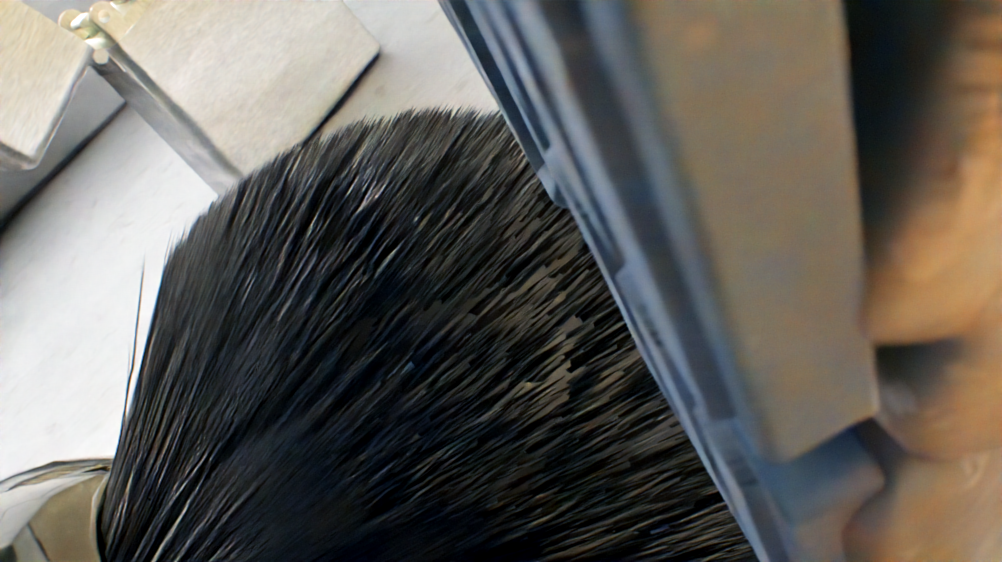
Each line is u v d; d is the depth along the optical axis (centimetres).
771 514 5.5
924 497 5.1
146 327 25.2
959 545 6.0
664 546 10.9
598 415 10.6
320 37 26.6
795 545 5.3
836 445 5.1
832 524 5.2
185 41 25.0
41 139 23.5
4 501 13.1
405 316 10.6
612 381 10.7
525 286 11.0
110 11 24.2
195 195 28.0
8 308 29.7
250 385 10.8
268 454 10.5
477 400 10.3
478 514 10.3
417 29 27.2
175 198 28.5
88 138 34.0
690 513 11.2
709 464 6.9
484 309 10.9
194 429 11.0
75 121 33.7
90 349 25.9
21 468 24.2
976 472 5.2
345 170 11.7
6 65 23.1
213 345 11.0
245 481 10.6
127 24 24.4
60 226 31.3
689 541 11.2
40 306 28.7
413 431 10.4
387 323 10.7
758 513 5.5
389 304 10.8
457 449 10.3
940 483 5.1
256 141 25.8
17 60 23.2
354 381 10.6
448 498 10.4
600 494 10.9
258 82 25.8
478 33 7.3
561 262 11.2
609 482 10.8
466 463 10.6
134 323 25.6
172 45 24.8
